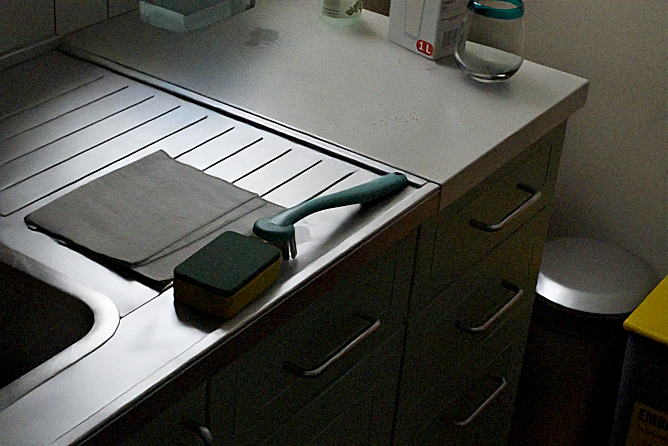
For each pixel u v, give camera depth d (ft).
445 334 5.440
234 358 3.862
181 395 3.678
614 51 7.297
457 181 4.820
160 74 5.357
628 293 7.074
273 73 5.460
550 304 7.064
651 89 7.256
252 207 4.456
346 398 4.810
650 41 7.151
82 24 5.702
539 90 5.530
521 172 5.538
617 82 7.359
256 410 4.238
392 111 5.224
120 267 4.086
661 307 6.809
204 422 3.977
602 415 7.376
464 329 5.462
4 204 4.370
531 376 7.353
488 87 5.514
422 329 5.206
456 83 5.524
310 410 4.584
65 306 3.962
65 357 3.644
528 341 7.296
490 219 5.421
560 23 7.423
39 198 4.414
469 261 5.384
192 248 4.203
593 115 7.525
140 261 4.074
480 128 5.151
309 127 5.033
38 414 3.429
